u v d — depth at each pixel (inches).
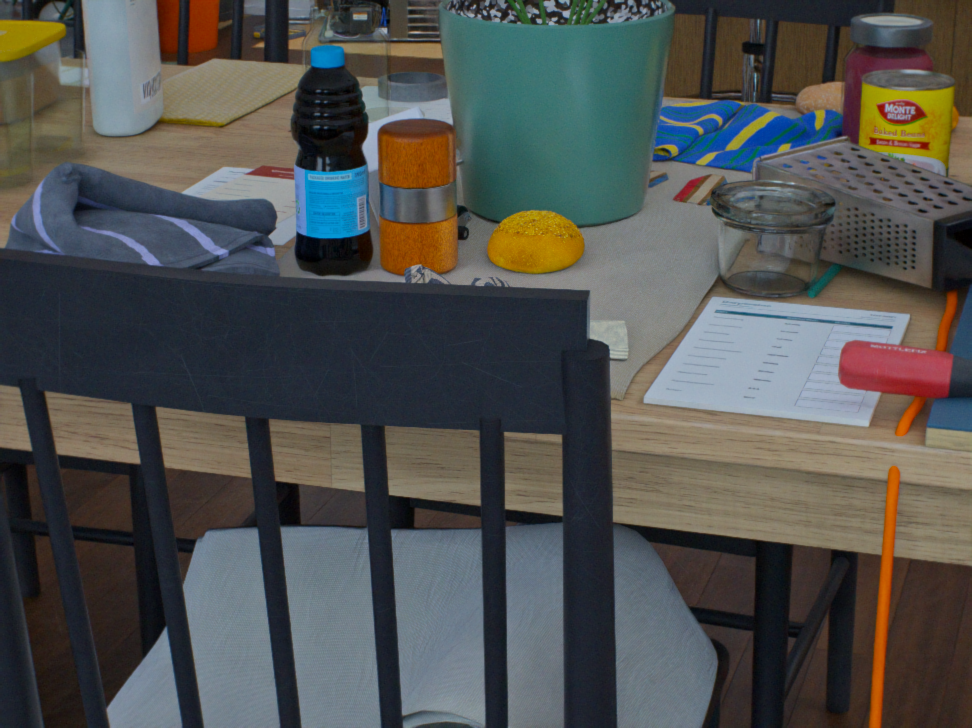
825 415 51.32
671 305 59.60
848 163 64.19
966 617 107.78
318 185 61.11
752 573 112.70
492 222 67.79
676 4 91.60
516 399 44.92
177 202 62.19
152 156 76.34
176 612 49.74
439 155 60.98
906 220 59.97
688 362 54.92
